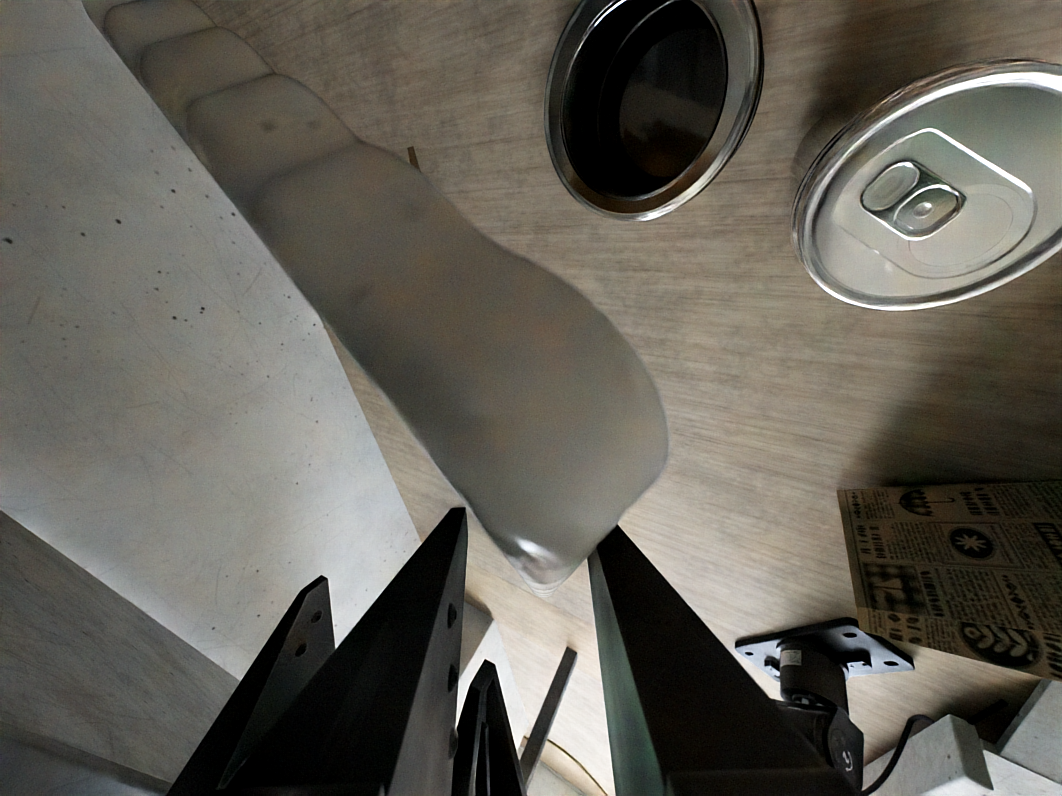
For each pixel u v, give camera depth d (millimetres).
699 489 427
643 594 87
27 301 381
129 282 439
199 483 538
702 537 466
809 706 418
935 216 108
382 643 77
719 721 61
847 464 329
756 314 301
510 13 275
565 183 259
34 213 374
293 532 679
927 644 251
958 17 186
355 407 741
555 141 247
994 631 236
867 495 319
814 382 306
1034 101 90
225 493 570
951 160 101
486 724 139
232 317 533
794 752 57
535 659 1052
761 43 185
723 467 395
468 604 1088
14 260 370
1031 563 228
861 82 211
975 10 183
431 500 822
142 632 391
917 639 254
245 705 163
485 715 151
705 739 59
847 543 290
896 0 192
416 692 68
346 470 752
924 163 104
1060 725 338
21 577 265
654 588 89
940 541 261
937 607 233
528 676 1177
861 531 294
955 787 372
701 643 75
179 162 456
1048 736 344
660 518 485
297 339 617
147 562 506
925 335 256
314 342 643
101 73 393
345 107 389
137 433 471
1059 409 243
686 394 370
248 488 597
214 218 494
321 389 671
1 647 176
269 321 575
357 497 789
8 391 382
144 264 447
